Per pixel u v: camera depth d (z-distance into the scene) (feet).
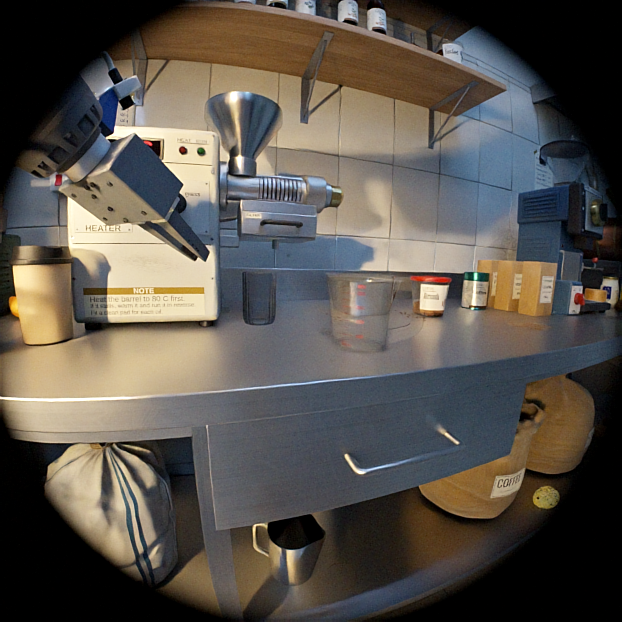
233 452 1.002
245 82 2.537
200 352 1.226
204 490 1.061
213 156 1.525
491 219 3.635
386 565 1.953
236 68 2.490
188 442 2.910
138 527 1.452
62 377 0.877
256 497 1.058
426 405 1.231
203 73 2.416
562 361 1.385
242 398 0.896
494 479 2.166
